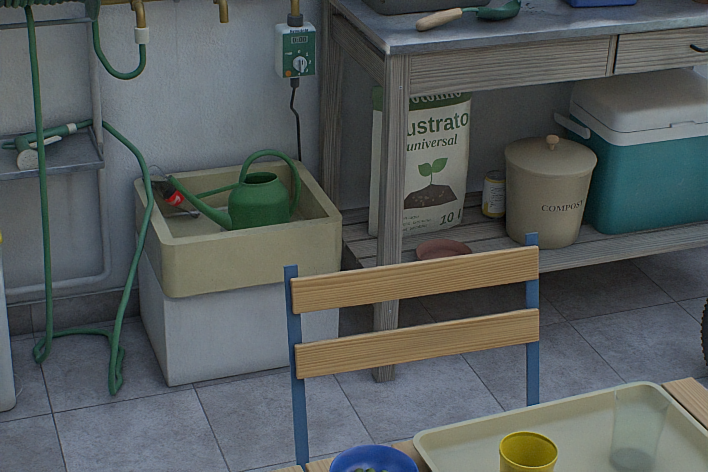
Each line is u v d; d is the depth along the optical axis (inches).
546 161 118.04
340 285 72.11
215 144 121.47
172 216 121.05
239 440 109.12
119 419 111.30
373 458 60.20
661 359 122.41
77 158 110.51
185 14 114.36
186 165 121.43
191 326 113.58
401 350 74.33
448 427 62.75
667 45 111.28
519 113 132.14
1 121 112.95
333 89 120.56
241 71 118.89
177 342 113.85
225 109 120.13
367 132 126.77
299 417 73.94
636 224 124.95
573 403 65.21
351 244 121.29
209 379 116.99
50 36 110.93
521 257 75.34
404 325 126.72
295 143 124.48
